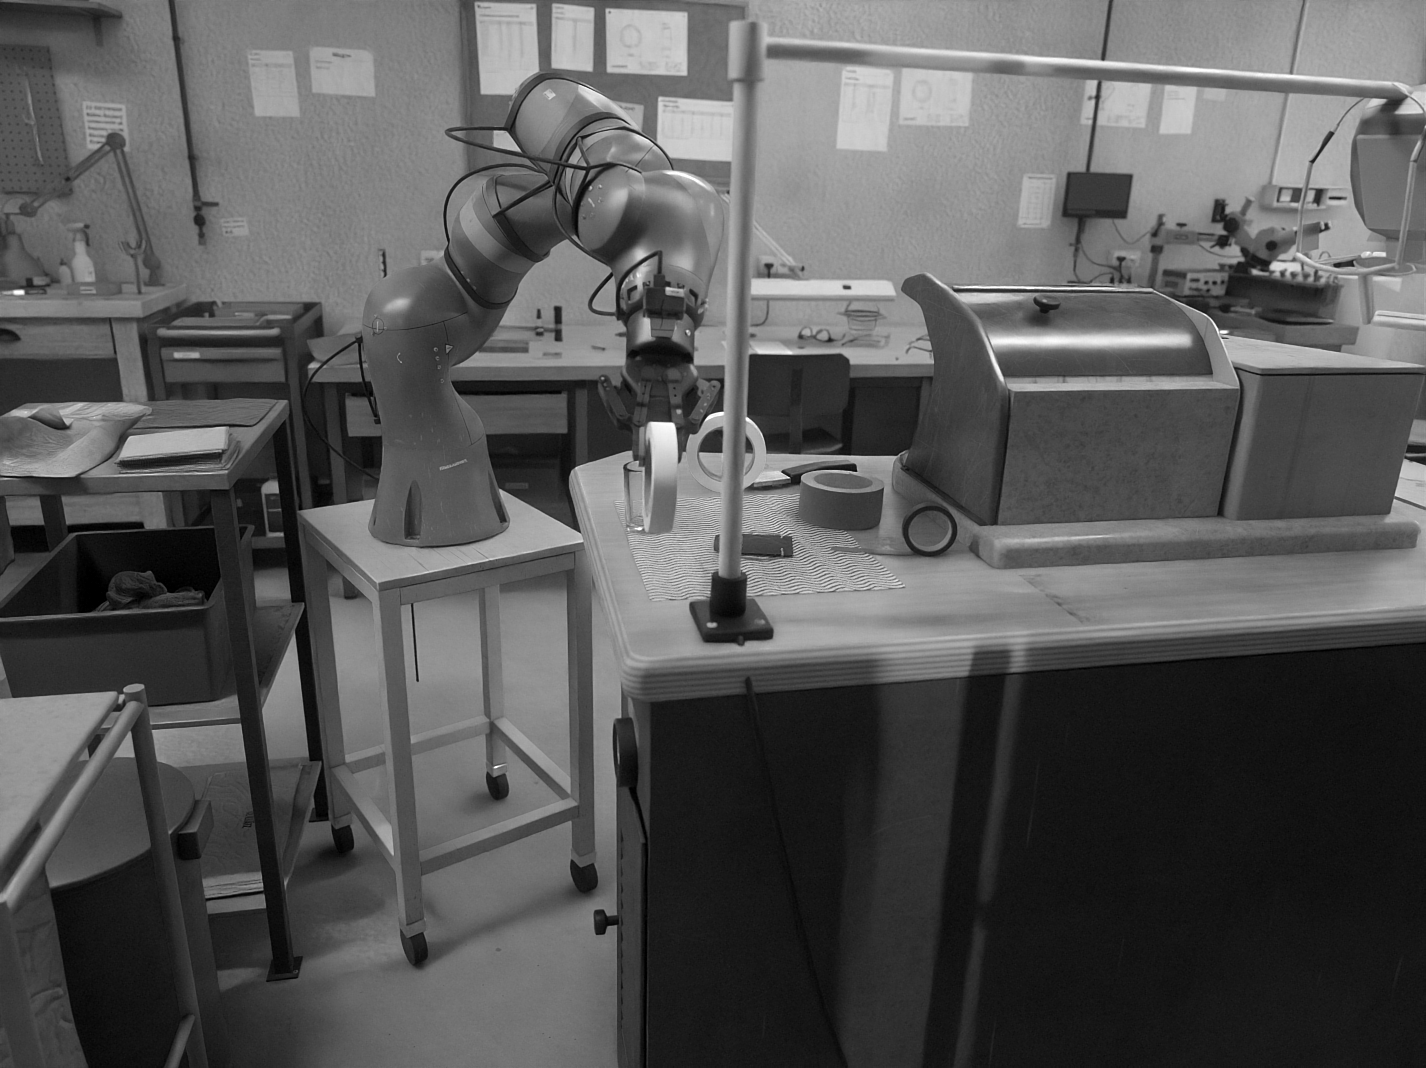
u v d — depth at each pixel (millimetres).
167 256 3713
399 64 3673
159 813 1217
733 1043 1138
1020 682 1063
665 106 3894
